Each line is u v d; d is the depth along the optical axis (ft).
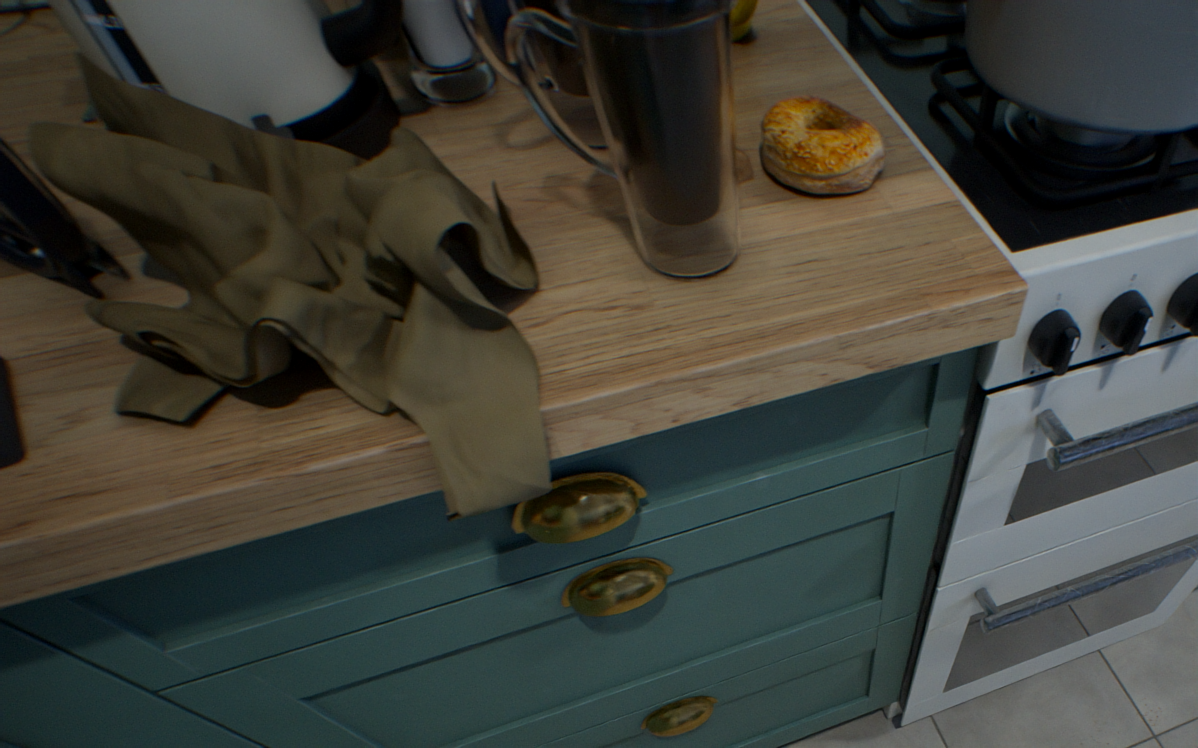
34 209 1.239
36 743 1.645
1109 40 1.431
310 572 1.577
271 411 1.262
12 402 1.237
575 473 1.641
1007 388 1.930
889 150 1.729
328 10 1.518
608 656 2.349
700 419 1.463
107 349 1.314
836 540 2.310
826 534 2.258
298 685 1.834
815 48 1.944
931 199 1.643
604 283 1.459
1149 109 1.539
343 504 1.296
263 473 1.198
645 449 1.664
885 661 3.275
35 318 1.343
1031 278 1.606
